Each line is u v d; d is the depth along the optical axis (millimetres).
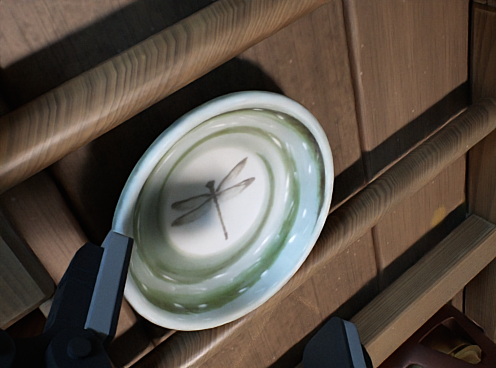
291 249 246
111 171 201
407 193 280
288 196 243
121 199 182
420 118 304
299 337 323
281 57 227
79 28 173
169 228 216
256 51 218
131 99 165
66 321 136
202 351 235
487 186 349
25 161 154
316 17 229
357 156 284
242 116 210
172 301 220
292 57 230
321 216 242
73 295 143
